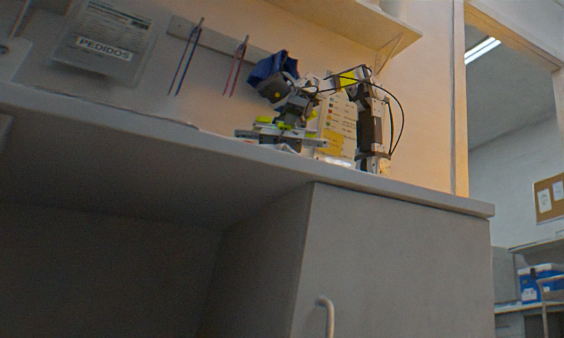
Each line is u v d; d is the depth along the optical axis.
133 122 0.673
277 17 1.508
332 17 1.583
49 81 1.012
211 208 0.973
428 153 1.746
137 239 0.987
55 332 0.845
